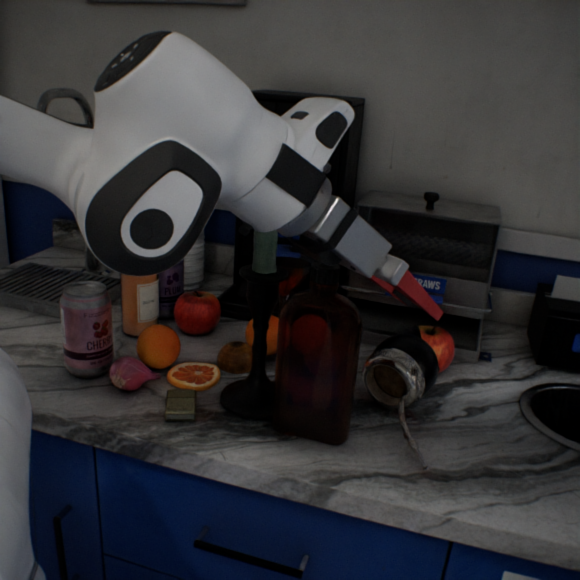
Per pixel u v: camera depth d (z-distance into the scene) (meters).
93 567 0.831
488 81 0.978
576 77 0.937
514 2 0.927
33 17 1.182
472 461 0.693
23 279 1.065
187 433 0.709
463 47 0.972
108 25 1.141
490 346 0.990
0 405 0.388
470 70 0.981
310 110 0.514
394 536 0.657
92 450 0.752
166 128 0.430
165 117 0.426
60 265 1.215
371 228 0.545
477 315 0.962
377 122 1.054
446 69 0.991
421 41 0.988
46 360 0.848
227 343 0.873
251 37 1.069
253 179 0.472
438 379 0.873
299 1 1.024
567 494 0.645
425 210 0.946
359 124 1.008
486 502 0.627
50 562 0.858
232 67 1.098
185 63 0.421
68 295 0.767
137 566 0.802
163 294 0.982
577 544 0.574
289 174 0.480
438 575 0.657
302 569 0.682
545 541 0.580
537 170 1.001
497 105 0.987
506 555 0.622
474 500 0.629
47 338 0.911
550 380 0.891
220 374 0.846
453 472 0.672
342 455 0.689
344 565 0.692
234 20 1.068
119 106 0.420
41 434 0.770
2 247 1.356
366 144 1.073
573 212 1.006
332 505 0.643
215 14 1.074
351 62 1.033
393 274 0.554
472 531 0.601
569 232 1.019
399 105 1.034
